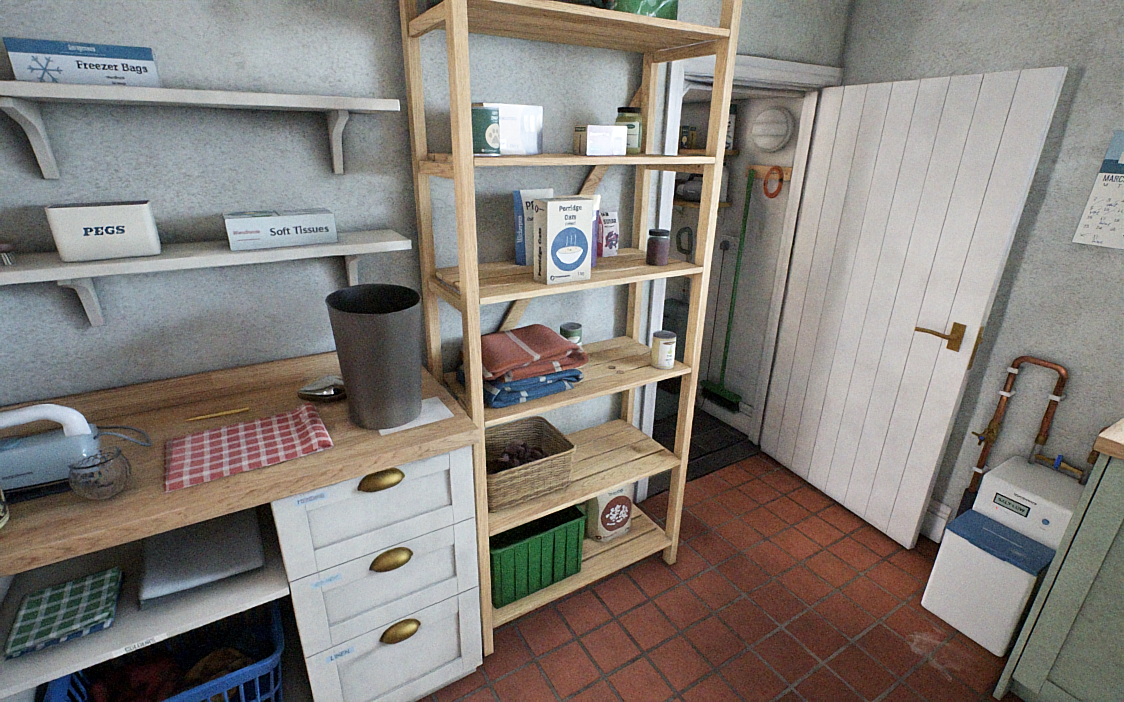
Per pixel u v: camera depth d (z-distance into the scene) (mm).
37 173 1097
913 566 2083
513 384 1484
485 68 1491
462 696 1574
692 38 1448
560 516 1948
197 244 1240
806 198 2361
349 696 1353
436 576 1375
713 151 1534
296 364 1462
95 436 1069
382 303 1338
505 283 1418
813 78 2148
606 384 1634
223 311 1349
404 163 1460
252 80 1231
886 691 1607
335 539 1192
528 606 1732
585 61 1637
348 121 1358
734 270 2898
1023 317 1846
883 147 2020
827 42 2145
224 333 1365
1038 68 1574
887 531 2229
